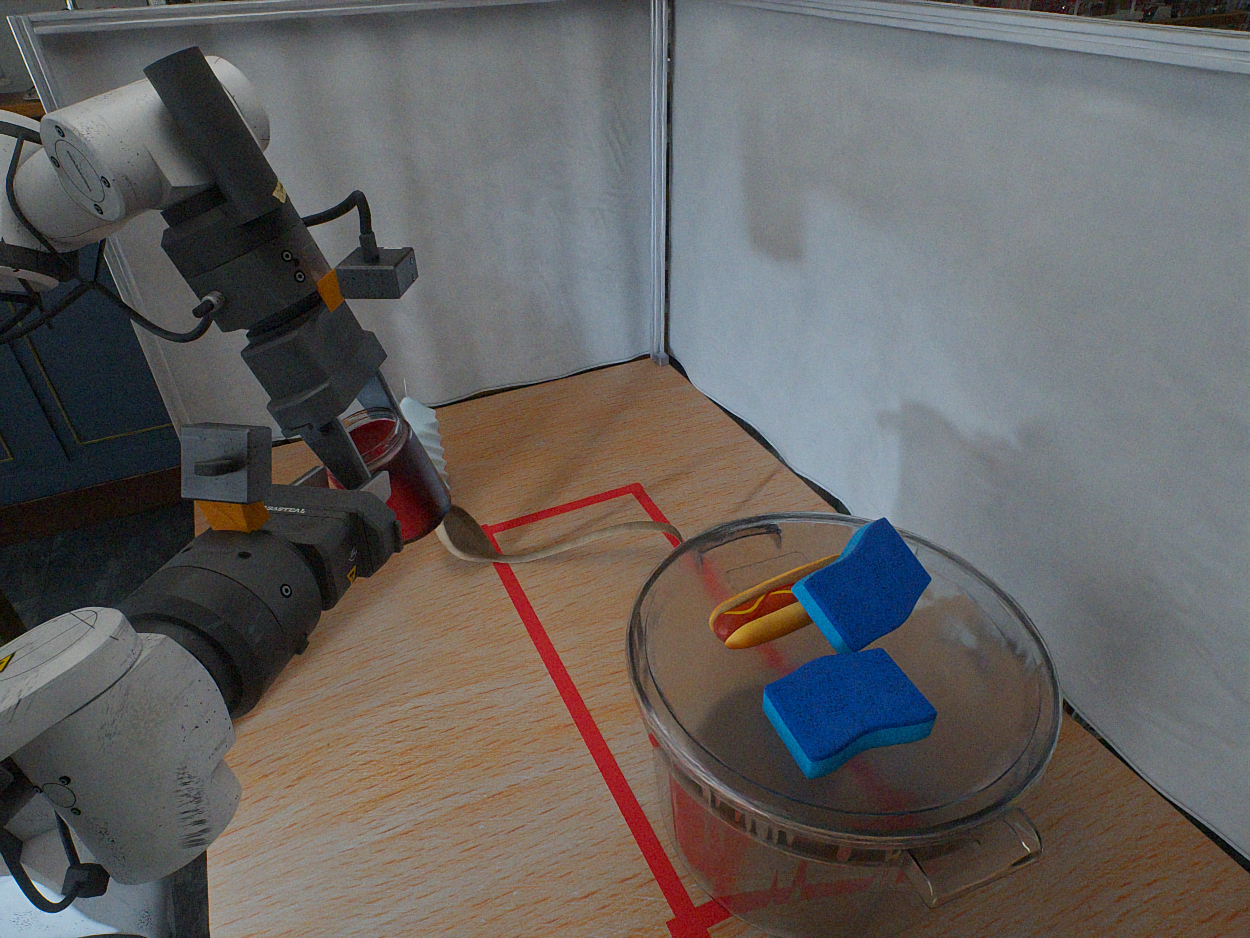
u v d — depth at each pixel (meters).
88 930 0.698
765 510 1.092
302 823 0.727
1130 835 0.700
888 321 0.915
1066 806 0.724
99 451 2.194
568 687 0.848
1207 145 0.568
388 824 0.724
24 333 0.659
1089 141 0.637
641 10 1.160
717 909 0.656
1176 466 0.649
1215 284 0.589
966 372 0.828
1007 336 0.759
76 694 0.333
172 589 0.404
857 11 0.796
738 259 1.165
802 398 1.101
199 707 0.384
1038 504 0.786
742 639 0.602
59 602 2.019
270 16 0.948
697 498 1.118
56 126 0.452
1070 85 0.641
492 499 1.127
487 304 1.298
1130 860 0.682
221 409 1.198
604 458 1.205
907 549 0.637
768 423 1.219
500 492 1.140
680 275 1.362
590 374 1.428
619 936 0.640
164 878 0.804
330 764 0.778
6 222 0.619
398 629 0.924
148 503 2.315
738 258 1.164
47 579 2.092
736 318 1.214
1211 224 0.581
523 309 1.321
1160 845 0.692
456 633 0.917
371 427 0.646
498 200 1.212
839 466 1.084
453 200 1.190
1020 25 0.637
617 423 1.288
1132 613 0.719
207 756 0.383
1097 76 0.618
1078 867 0.678
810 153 0.961
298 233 0.536
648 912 0.655
